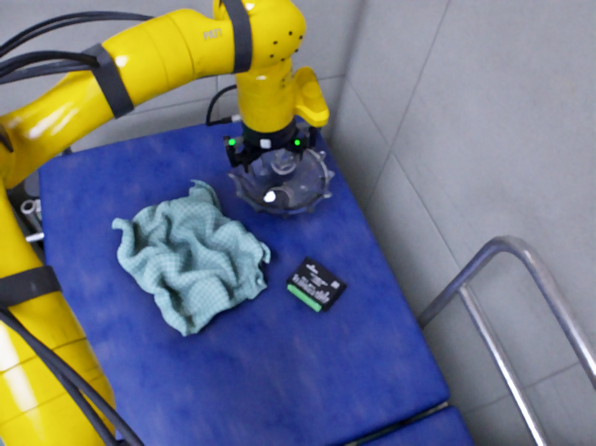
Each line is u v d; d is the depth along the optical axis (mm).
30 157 391
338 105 1293
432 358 728
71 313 330
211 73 439
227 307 691
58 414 278
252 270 743
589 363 461
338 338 729
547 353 729
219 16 450
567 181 615
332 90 1239
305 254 802
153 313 717
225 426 639
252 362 694
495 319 854
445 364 1075
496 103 714
